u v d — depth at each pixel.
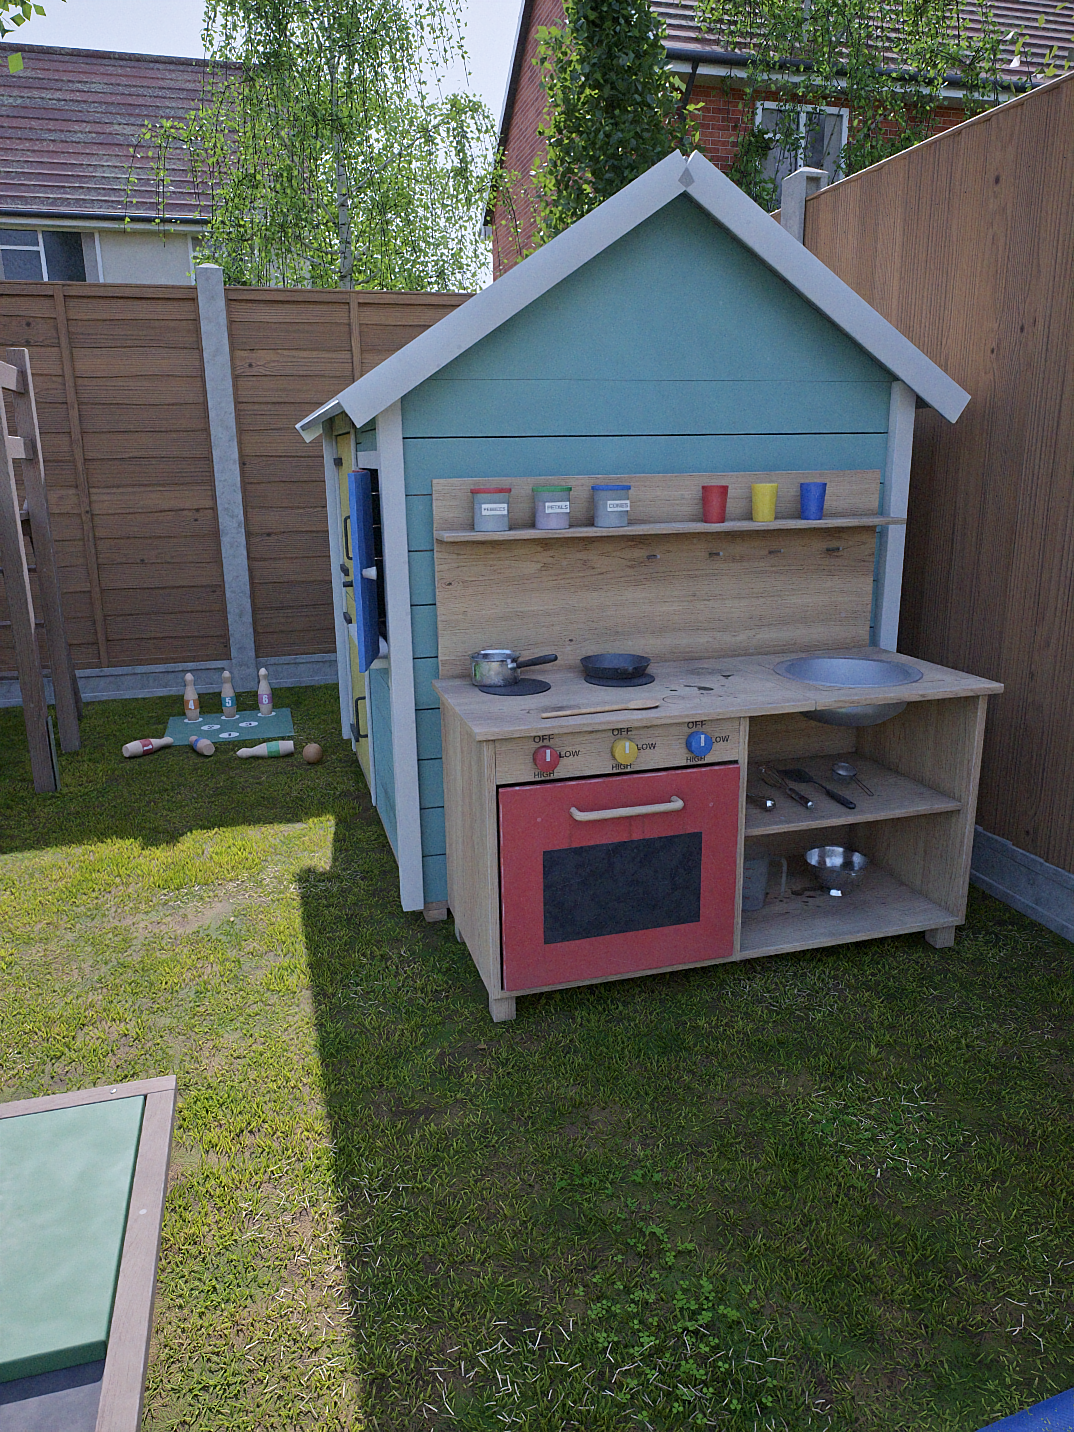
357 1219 1.425
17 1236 1.362
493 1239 1.385
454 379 2.057
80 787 3.346
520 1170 1.518
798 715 2.403
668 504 2.185
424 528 2.113
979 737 2.045
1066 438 2.092
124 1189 1.446
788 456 2.300
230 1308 1.275
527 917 1.841
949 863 2.156
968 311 2.348
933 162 2.411
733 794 1.899
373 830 2.912
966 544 2.415
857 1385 1.160
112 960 2.179
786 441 2.290
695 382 2.198
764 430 2.269
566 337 2.098
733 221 2.026
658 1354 1.201
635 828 1.858
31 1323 1.223
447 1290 1.294
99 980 2.094
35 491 3.519
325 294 4.412
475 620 2.129
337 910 2.386
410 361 1.920
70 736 3.746
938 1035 1.851
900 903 2.217
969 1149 1.548
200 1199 1.463
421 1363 1.196
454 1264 1.341
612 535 2.054
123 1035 1.893
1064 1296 1.277
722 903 1.951
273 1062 1.798
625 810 1.798
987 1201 1.436
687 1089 1.705
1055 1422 1.111
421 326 4.571
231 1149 1.574
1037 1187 1.466
